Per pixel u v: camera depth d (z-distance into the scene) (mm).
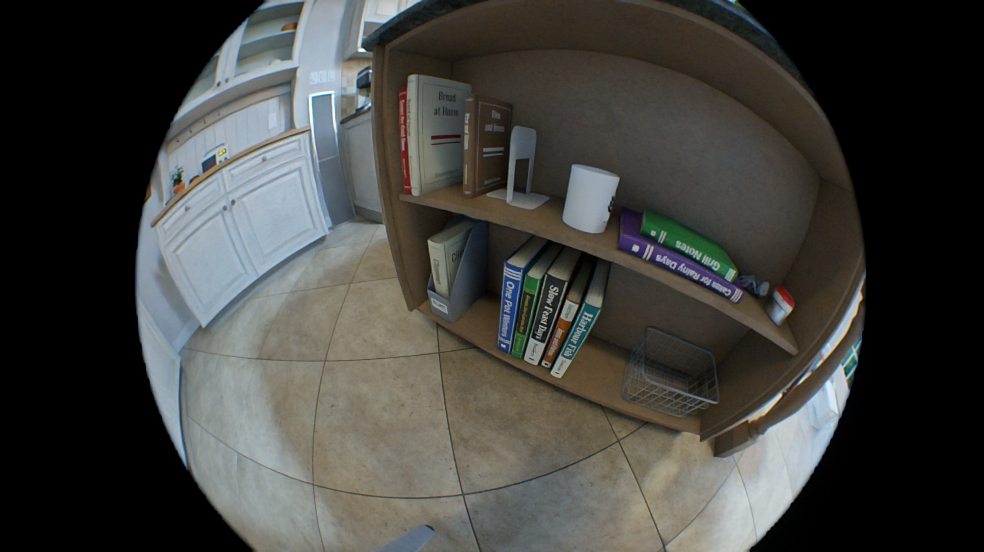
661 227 247
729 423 233
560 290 370
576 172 280
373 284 916
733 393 268
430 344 698
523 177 472
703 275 216
